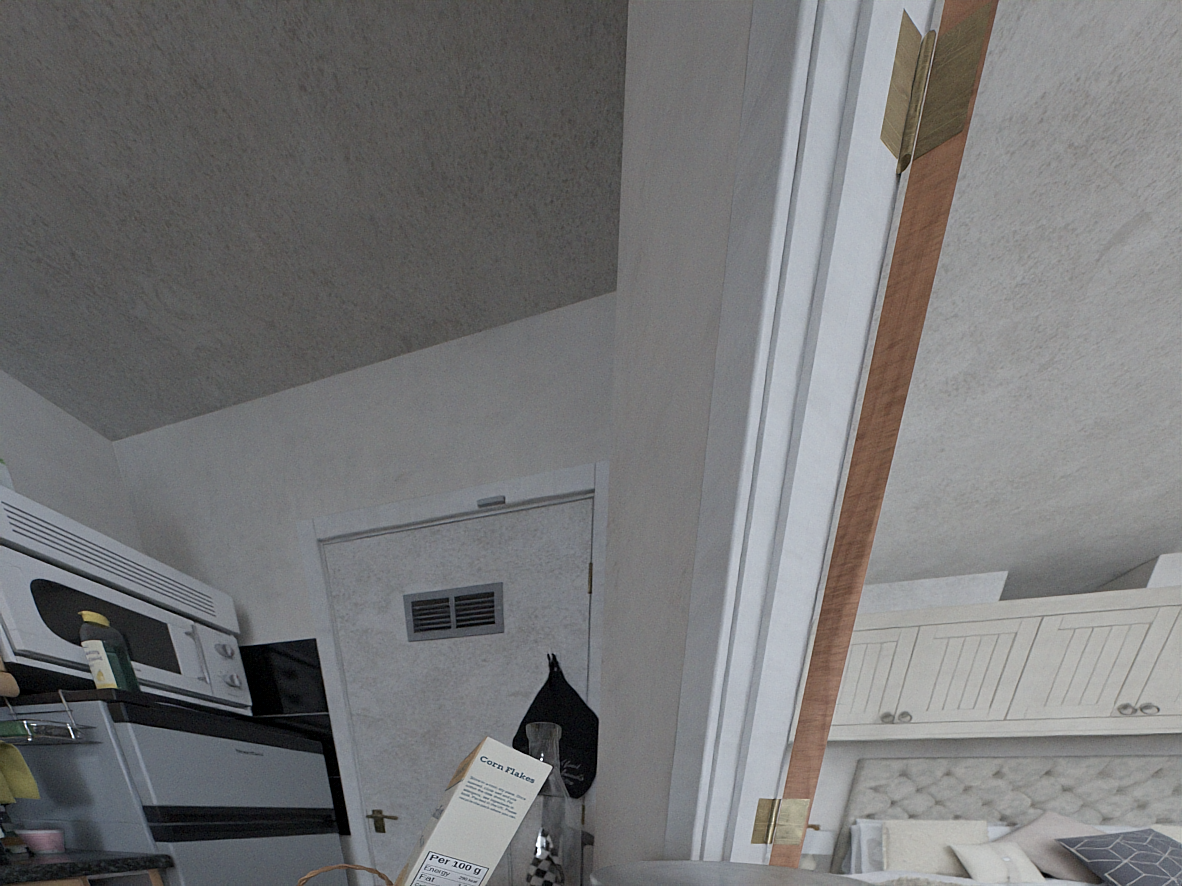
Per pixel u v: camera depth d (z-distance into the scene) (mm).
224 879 962
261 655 1171
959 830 1774
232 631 1110
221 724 919
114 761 805
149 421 1017
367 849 1305
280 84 539
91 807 869
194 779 880
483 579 964
